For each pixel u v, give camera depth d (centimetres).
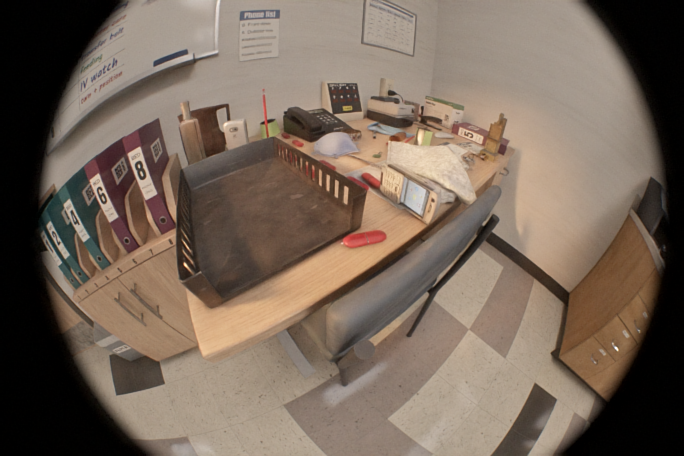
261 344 73.5
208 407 40.4
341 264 25.3
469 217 24.2
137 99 28.5
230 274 21.9
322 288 22.3
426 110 104.4
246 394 52.4
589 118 40.6
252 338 16.8
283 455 31.9
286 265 23.4
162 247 35.6
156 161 33.5
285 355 71.3
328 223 30.6
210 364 58.5
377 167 46.3
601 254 50.9
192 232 26.2
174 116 43.4
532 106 71.0
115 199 23.4
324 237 28.3
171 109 41.2
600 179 46.1
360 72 83.3
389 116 79.7
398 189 33.5
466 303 94.1
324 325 44.2
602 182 45.1
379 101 80.9
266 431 40.2
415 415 50.3
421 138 60.4
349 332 14.4
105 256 22.4
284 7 43.1
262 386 57.4
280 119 73.8
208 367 56.9
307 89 73.3
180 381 44.6
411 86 109.5
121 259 26.8
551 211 83.2
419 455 33.2
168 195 36.5
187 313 49.2
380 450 37.6
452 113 89.2
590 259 59.5
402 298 19.6
